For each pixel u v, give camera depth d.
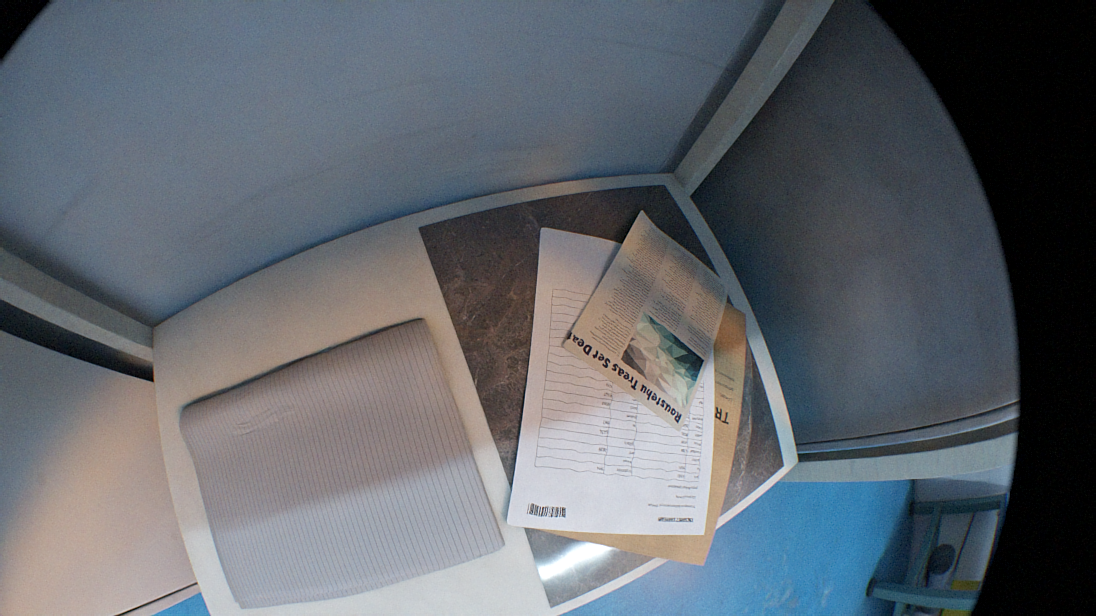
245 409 0.282
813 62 0.090
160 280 0.280
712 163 0.303
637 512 0.279
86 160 0.107
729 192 0.333
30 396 0.151
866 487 0.476
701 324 0.313
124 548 0.232
